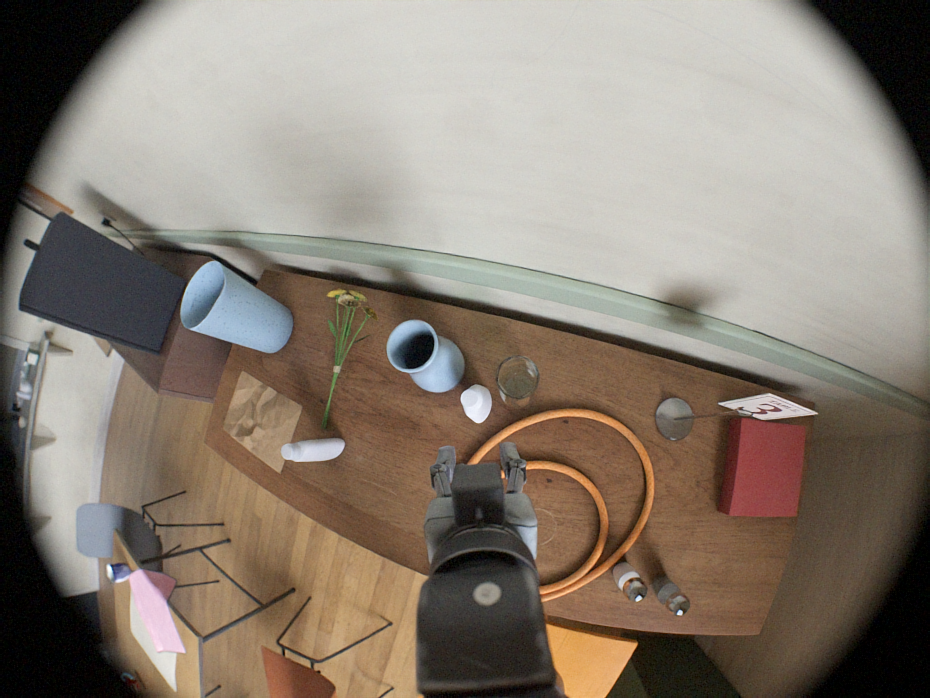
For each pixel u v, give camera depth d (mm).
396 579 1178
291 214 409
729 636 704
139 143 245
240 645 1133
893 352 192
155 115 196
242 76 163
